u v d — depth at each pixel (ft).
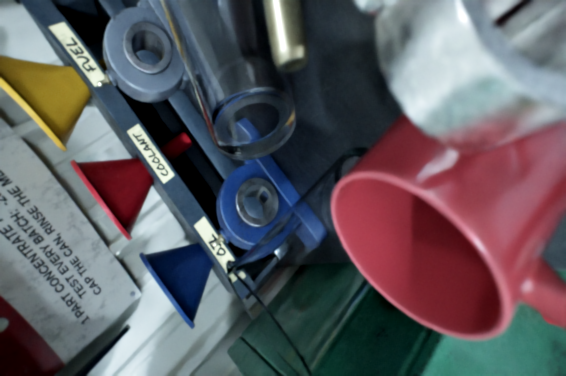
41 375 1.780
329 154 1.015
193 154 2.055
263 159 1.320
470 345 0.891
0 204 1.847
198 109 1.712
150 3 1.271
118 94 1.597
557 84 0.262
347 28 0.705
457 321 0.465
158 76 1.269
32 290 1.820
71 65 1.634
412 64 0.296
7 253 1.818
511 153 0.384
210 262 1.735
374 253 0.579
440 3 0.258
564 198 0.408
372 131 0.817
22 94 1.449
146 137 1.607
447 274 0.542
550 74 0.263
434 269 0.558
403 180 0.367
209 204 2.158
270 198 1.299
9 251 1.821
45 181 1.930
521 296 0.374
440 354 0.848
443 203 0.342
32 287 1.822
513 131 0.296
